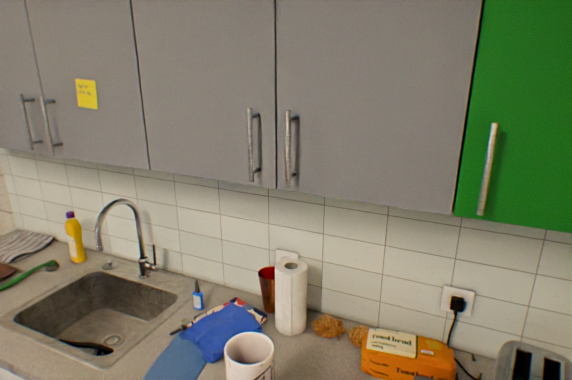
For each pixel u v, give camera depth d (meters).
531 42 0.672
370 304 1.332
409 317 1.285
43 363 1.199
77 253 1.750
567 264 1.045
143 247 1.613
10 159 1.943
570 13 0.640
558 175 0.713
